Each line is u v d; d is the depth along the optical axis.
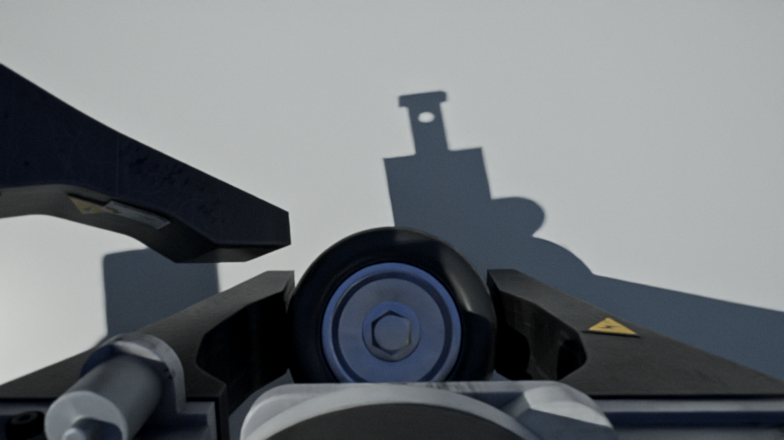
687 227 0.194
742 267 0.191
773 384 0.098
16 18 0.218
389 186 0.200
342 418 0.062
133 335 0.092
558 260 0.193
